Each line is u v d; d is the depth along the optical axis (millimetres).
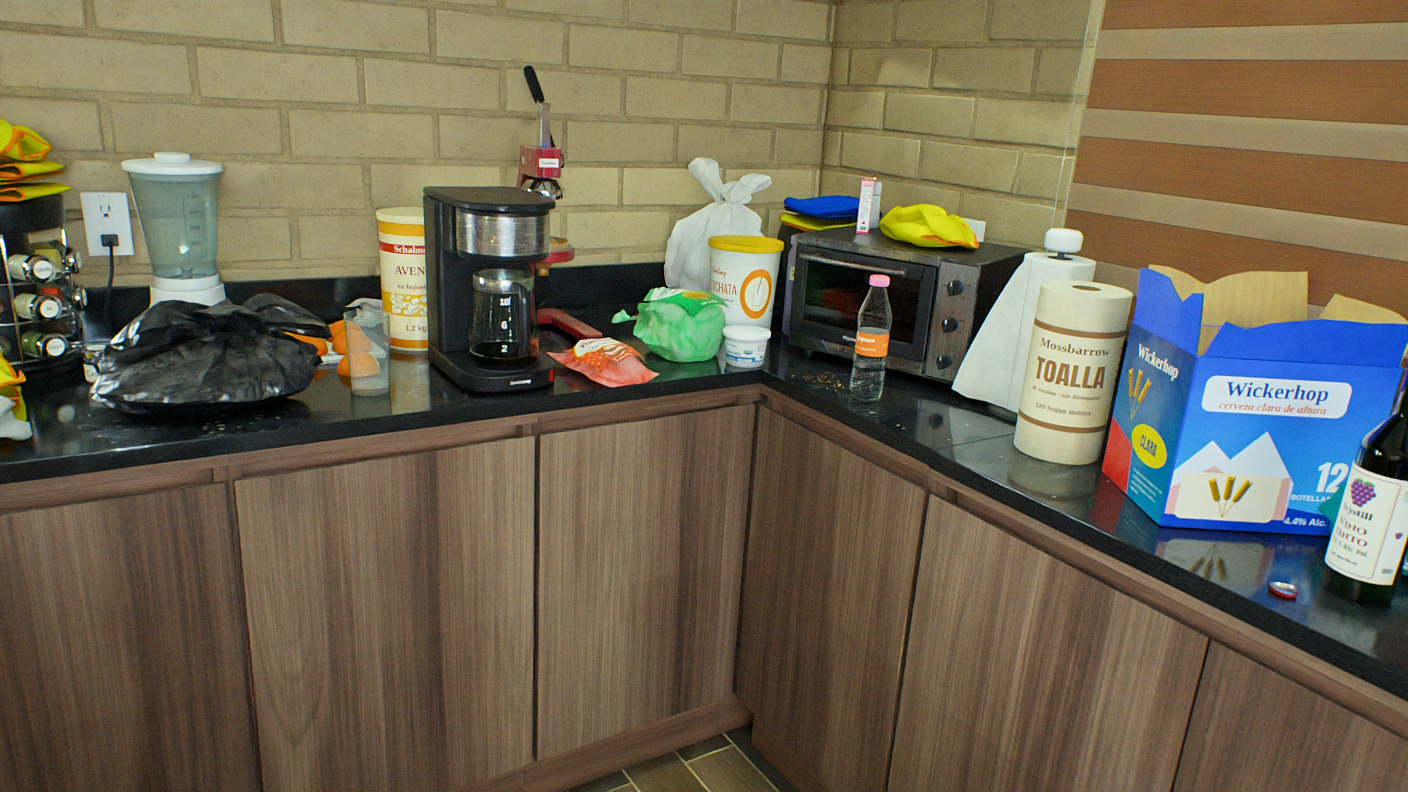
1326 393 1245
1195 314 1237
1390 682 1010
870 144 2463
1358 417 1255
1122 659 1285
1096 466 1510
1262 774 1144
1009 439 1606
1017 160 2085
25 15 1647
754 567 2024
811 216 2271
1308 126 1542
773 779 2124
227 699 1534
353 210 2020
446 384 1704
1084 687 1343
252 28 1825
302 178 1948
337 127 1954
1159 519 1304
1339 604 1128
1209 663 1182
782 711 1999
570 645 1869
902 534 1621
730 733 2264
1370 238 1487
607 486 1803
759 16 2393
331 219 2000
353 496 1544
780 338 2165
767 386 1906
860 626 1746
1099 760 1337
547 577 1792
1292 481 1283
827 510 1788
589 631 1883
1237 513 1297
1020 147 2077
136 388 1404
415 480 1593
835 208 2273
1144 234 1798
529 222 1596
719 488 1953
